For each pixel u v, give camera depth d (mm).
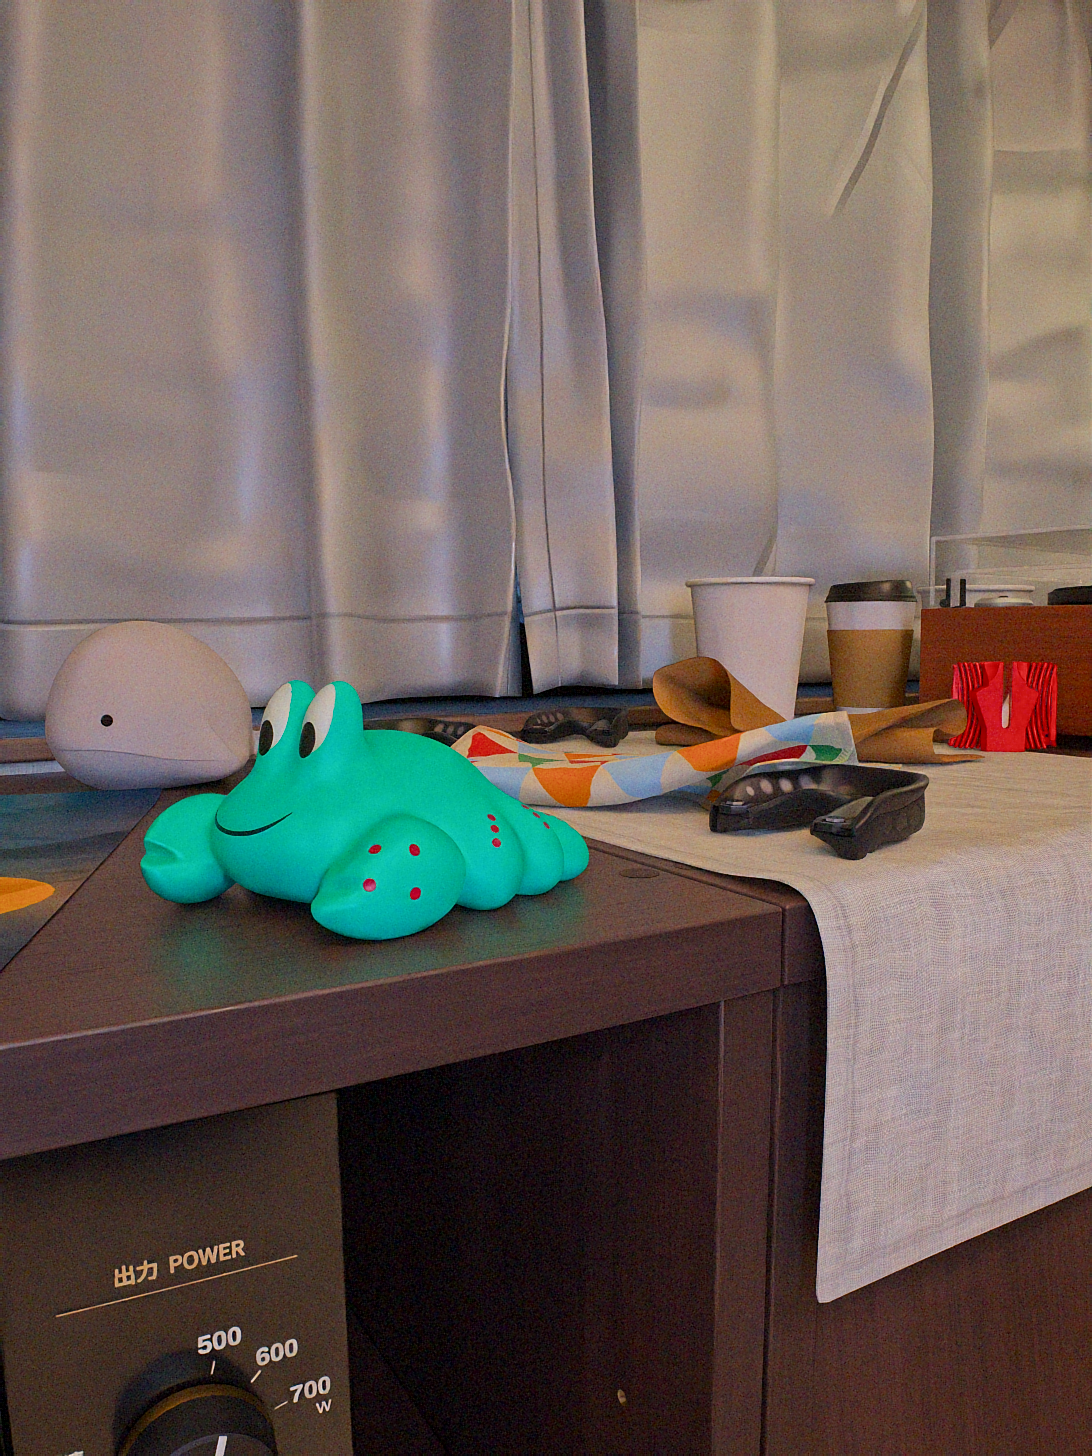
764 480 856
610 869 321
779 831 375
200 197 661
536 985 239
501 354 709
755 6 824
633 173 755
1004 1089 315
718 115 833
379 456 718
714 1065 275
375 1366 501
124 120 618
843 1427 350
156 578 649
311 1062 213
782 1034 283
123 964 229
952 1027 300
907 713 562
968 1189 311
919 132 896
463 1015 230
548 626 768
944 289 978
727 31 828
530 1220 368
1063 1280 414
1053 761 569
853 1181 284
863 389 922
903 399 918
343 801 257
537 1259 366
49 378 592
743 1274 283
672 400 842
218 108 666
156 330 639
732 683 630
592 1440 340
